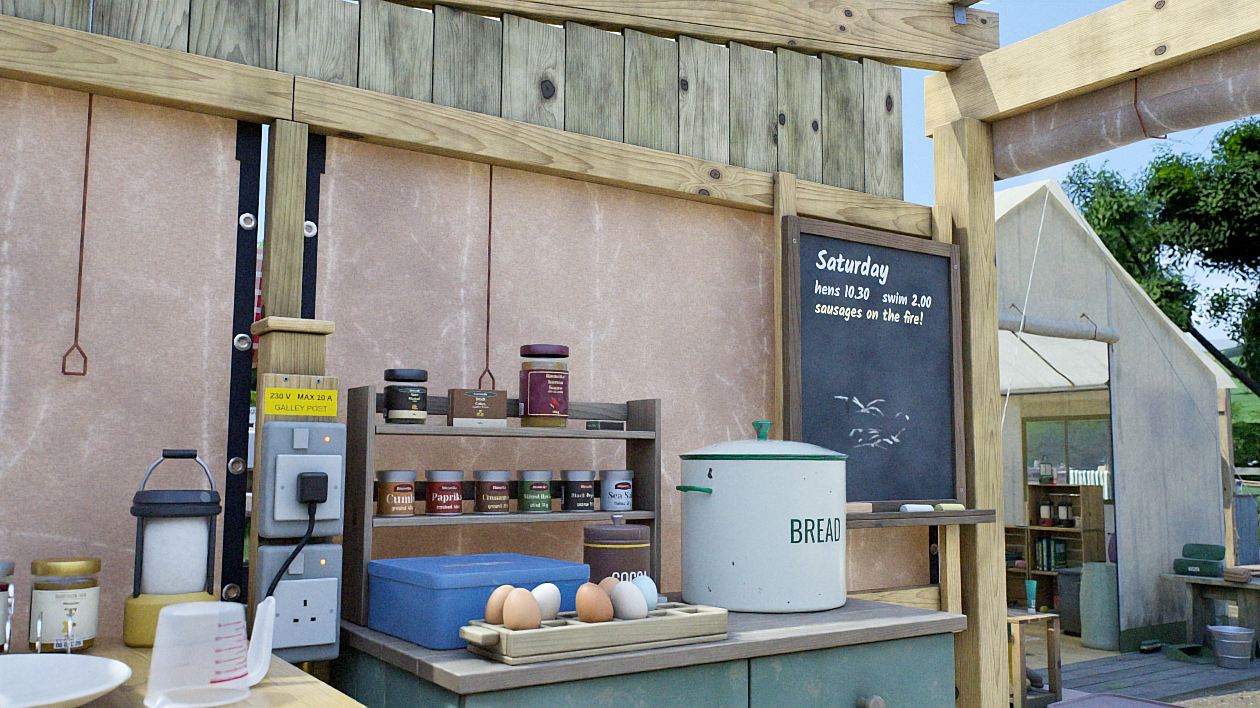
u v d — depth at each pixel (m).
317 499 1.346
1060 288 6.177
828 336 2.067
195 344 1.492
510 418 1.761
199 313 1.498
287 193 1.528
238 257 1.532
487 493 1.575
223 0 1.511
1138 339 6.588
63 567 1.221
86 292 1.419
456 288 1.723
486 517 1.549
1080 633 6.816
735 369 2.041
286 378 1.409
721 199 1.991
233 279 1.528
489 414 1.592
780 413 2.002
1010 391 8.366
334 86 1.581
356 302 1.627
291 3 1.567
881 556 2.222
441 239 1.715
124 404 1.435
